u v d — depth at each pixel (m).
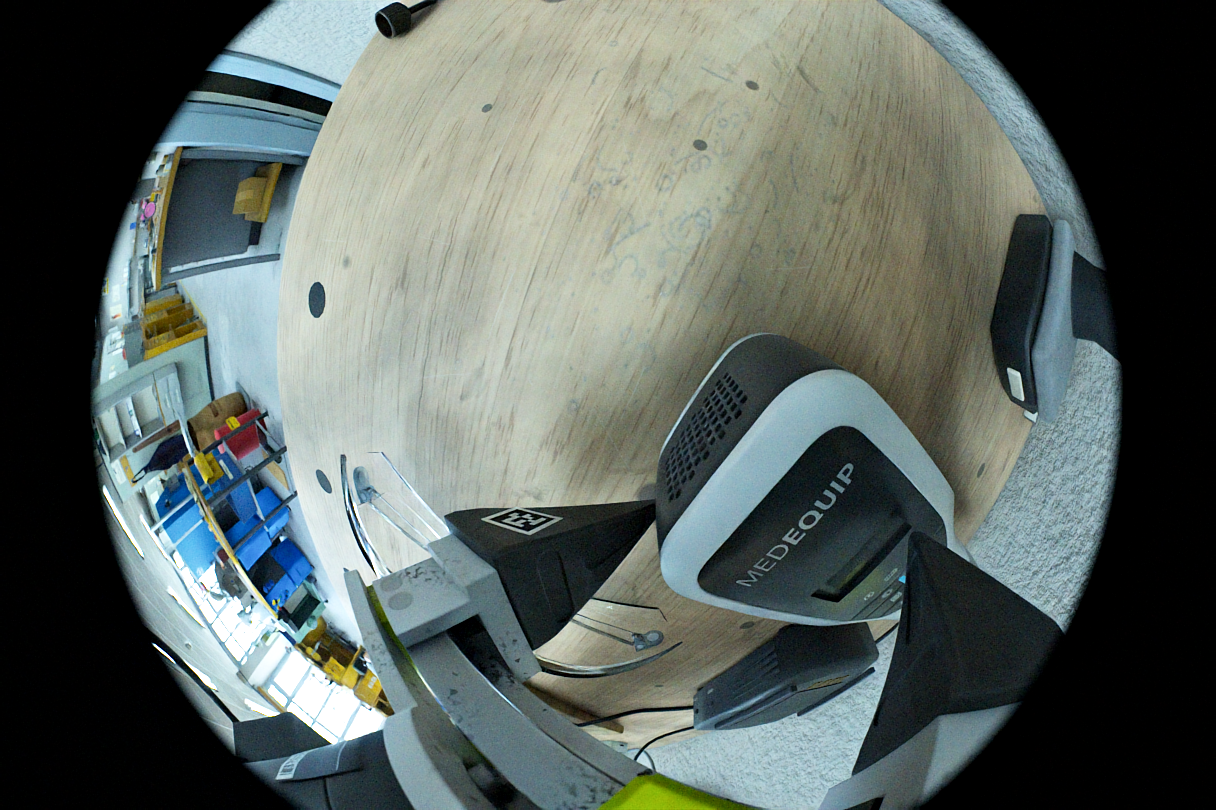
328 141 0.080
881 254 0.080
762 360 0.067
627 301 0.100
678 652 0.164
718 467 0.061
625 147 0.082
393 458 0.133
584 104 0.077
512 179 0.089
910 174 0.063
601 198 0.089
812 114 0.066
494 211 0.093
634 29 0.061
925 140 0.053
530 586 0.064
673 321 0.100
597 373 0.108
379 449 0.133
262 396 1.369
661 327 0.101
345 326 0.113
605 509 0.093
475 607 0.054
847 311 0.090
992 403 0.085
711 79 0.068
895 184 0.068
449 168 0.088
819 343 0.096
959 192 0.056
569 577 0.073
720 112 0.073
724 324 0.098
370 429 0.129
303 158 0.789
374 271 0.104
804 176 0.077
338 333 0.115
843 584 0.063
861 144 0.065
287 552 1.869
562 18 0.060
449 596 0.054
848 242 0.082
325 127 0.077
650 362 0.105
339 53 0.135
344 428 0.133
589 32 0.063
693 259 0.093
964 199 0.056
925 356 0.089
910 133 0.054
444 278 0.103
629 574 0.138
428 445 0.127
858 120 0.061
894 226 0.075
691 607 0.144
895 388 0.096
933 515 0.051
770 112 0.070
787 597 0.062
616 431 0.114
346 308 0.110
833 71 0.053
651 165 0.084
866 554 0.059
